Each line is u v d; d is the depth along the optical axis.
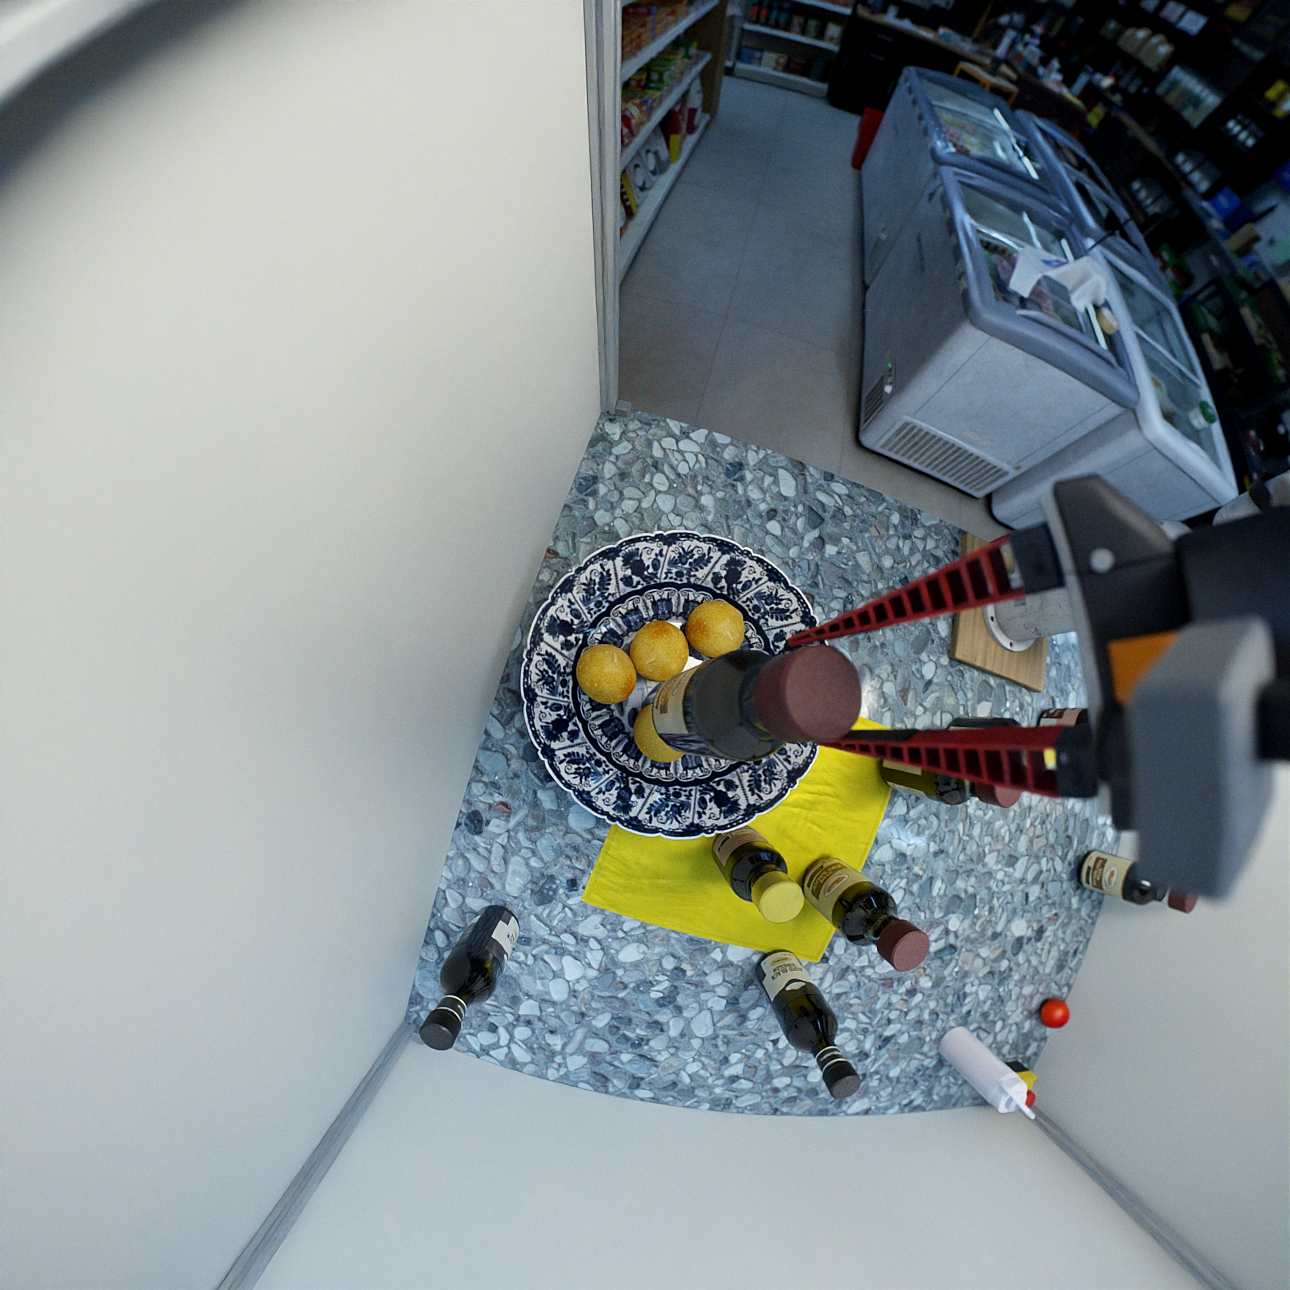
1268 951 0.188
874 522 0.586
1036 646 0.540
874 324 1.511
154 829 0.106
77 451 0.062
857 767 0.531
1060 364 0.781
